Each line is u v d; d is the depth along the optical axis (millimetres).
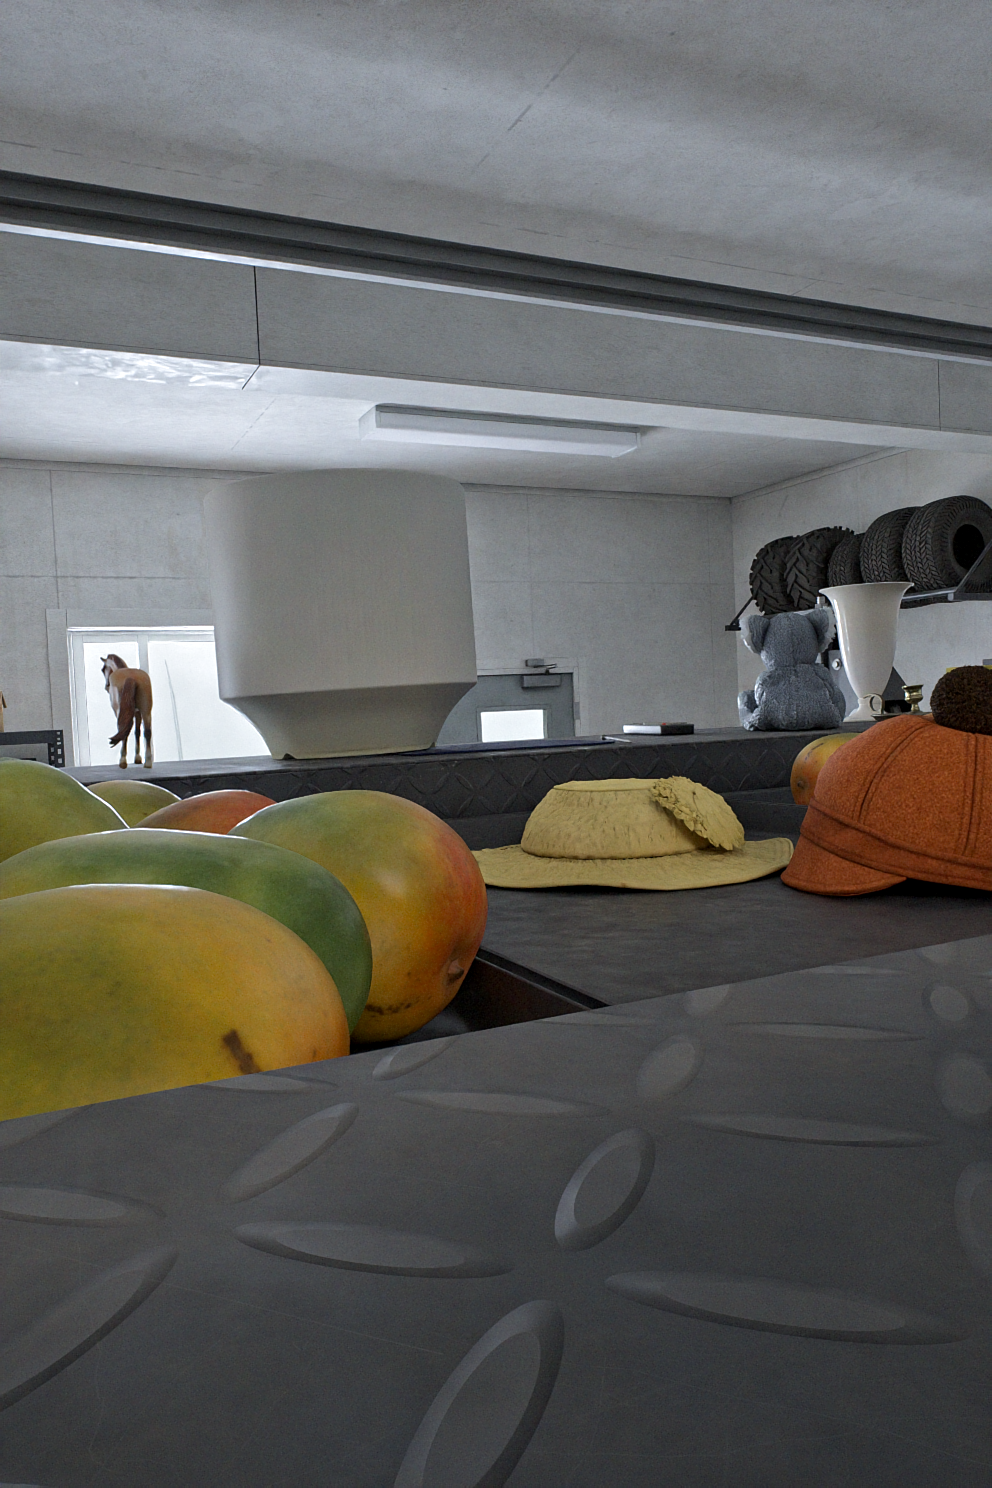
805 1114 144
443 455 5088
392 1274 108
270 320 2774
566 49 1980
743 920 792
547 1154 135
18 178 2007
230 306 2729
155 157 2291
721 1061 167
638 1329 97
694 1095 153
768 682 1680
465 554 1445
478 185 2479
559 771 1338
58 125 2153
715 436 4961
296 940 302
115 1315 103
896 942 701
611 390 3221
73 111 2106
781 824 1245
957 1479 76
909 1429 82
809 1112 145
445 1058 174
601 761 1364
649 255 2912
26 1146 145
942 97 2198
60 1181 134
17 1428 87
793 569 5308
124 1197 128
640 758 1390
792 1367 90
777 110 2219
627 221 2700
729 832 1023
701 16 1902
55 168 2318
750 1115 145
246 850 383
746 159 2415
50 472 4855
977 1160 128
